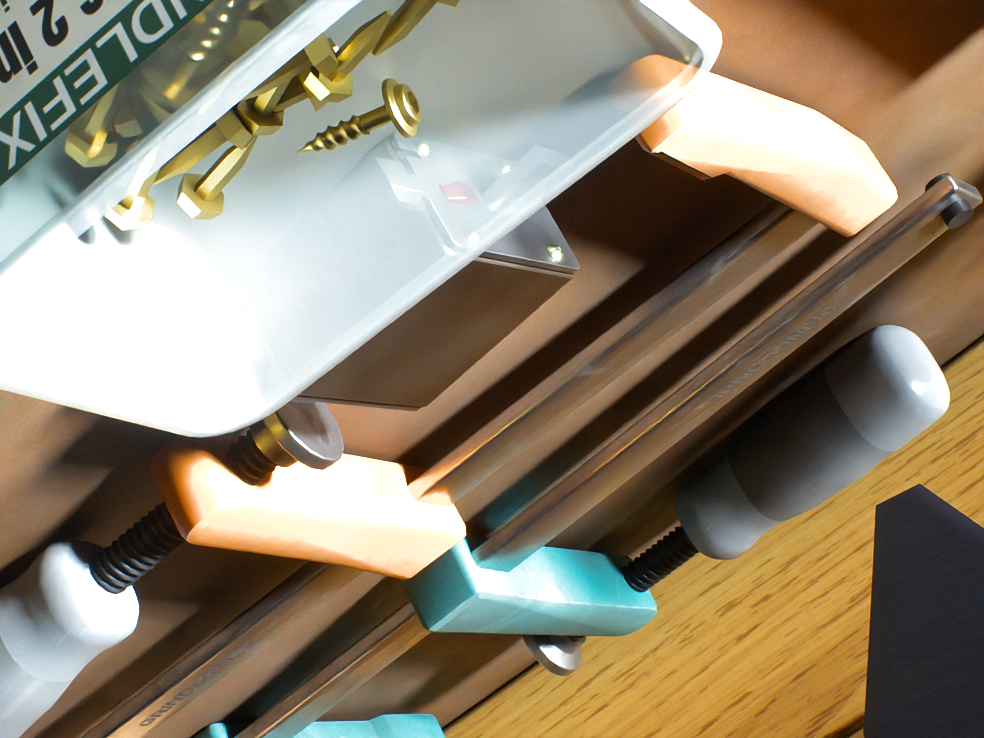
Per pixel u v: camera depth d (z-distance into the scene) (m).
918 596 0.057
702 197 0.523
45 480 0.489
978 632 0.053
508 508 0.635
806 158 0.480
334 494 0.525
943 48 0.514
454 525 0.569
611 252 0.525
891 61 0.508
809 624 0.719
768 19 0.464
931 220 0.557
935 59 0.517
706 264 0.528
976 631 0.053
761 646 0.727
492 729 0.777
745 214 0.542
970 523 0.060
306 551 0.528
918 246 0.568
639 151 0.488
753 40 0.469
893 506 0.065
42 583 0.504
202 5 0.302
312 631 0.646
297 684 0.680
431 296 0.434
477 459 0.555
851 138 0.518
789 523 0.728
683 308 0.537
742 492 0.664
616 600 0.681
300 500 0.509
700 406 0.594
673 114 0.440
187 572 0.568
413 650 0.703
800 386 0.659
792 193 0.491
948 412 0.703
